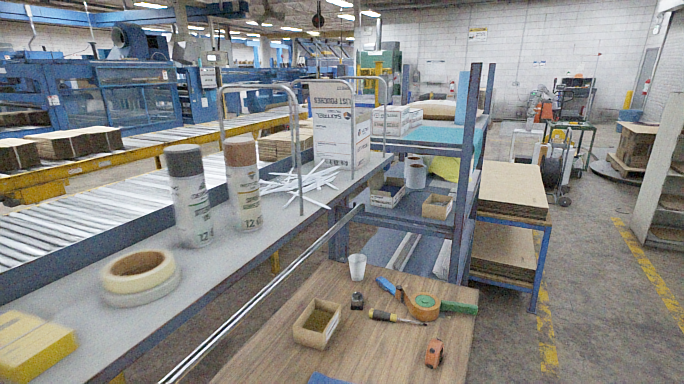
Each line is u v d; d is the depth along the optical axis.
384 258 2.045
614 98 10.928
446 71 12.690
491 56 11.955
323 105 1.165
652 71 9.435
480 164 2.421
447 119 2.066
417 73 12.996
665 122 3.536
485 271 2.777
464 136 1.395
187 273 0.611
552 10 10.905
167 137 4.934
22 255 1.851
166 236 0.745
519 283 2.649
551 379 2.109
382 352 1.147
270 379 1.053
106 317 0.507
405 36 12.917
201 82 9.371
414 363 1.104
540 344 2.367
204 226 0.694
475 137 1.567
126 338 0.468
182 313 0.520
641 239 3.678
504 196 2.660
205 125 5.887
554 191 4.978
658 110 8.503
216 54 9.495
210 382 1.046
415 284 1.499
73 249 0.616
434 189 2.050
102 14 11.749
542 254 2.505
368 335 1.218
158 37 9.556
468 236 2.301
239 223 0.754
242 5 9.450
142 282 0.532
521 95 11.934
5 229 2.202
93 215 2.380
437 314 1.287
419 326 1.259
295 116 0.761
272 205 0.906
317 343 1.150
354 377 1.056
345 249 1.817
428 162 2.330
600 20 10.512
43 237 2.050
